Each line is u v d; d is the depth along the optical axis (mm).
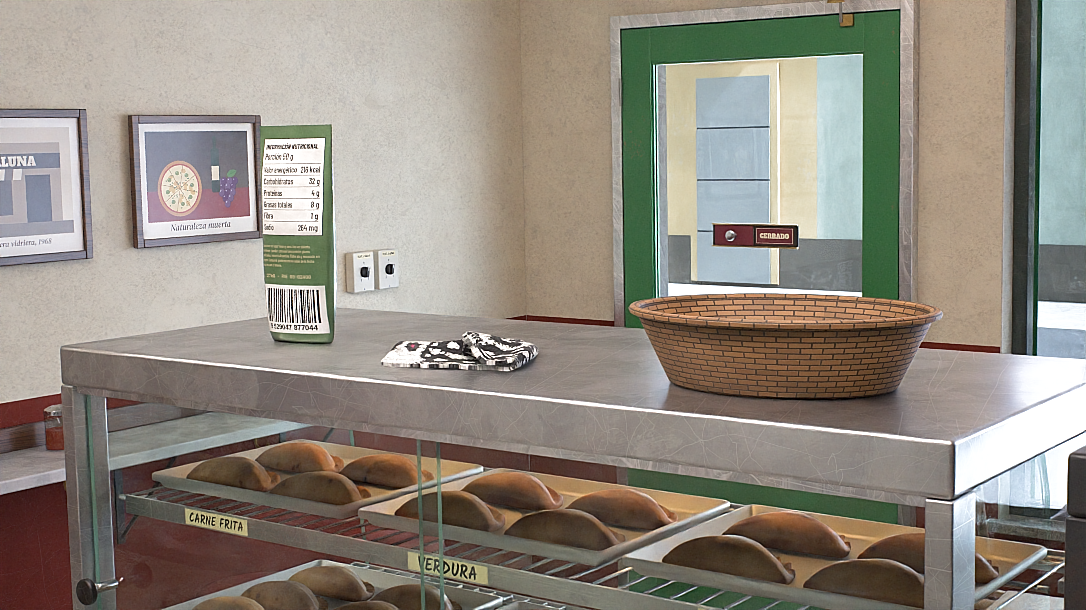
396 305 4828
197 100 4152
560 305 5272
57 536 3863
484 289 5174
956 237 4398
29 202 3728
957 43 4340
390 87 4757
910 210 4426
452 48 4981
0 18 3663
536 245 5309
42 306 3795
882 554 1391
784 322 1243
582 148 5152
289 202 1685
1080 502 1047
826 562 1419
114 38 3927
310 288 1683
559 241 5248
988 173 4323
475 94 5086
